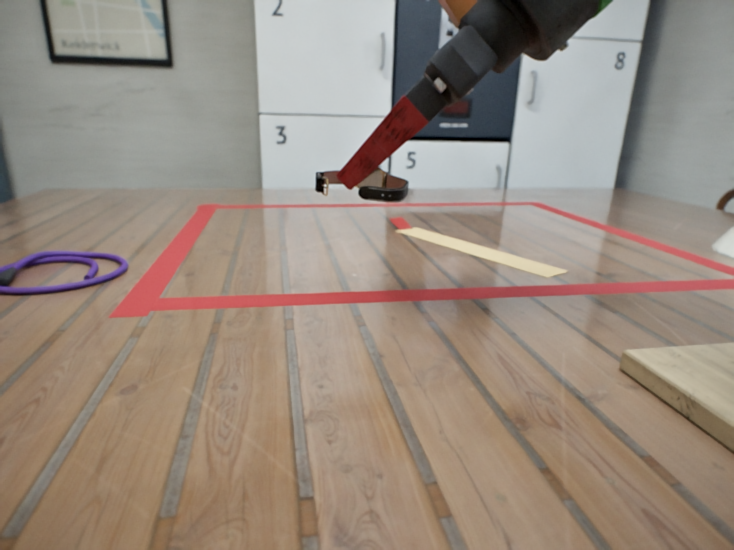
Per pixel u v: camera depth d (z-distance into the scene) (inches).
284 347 15.91
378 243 29.26
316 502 9.58
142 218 34.43
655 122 66.05
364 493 9.83
